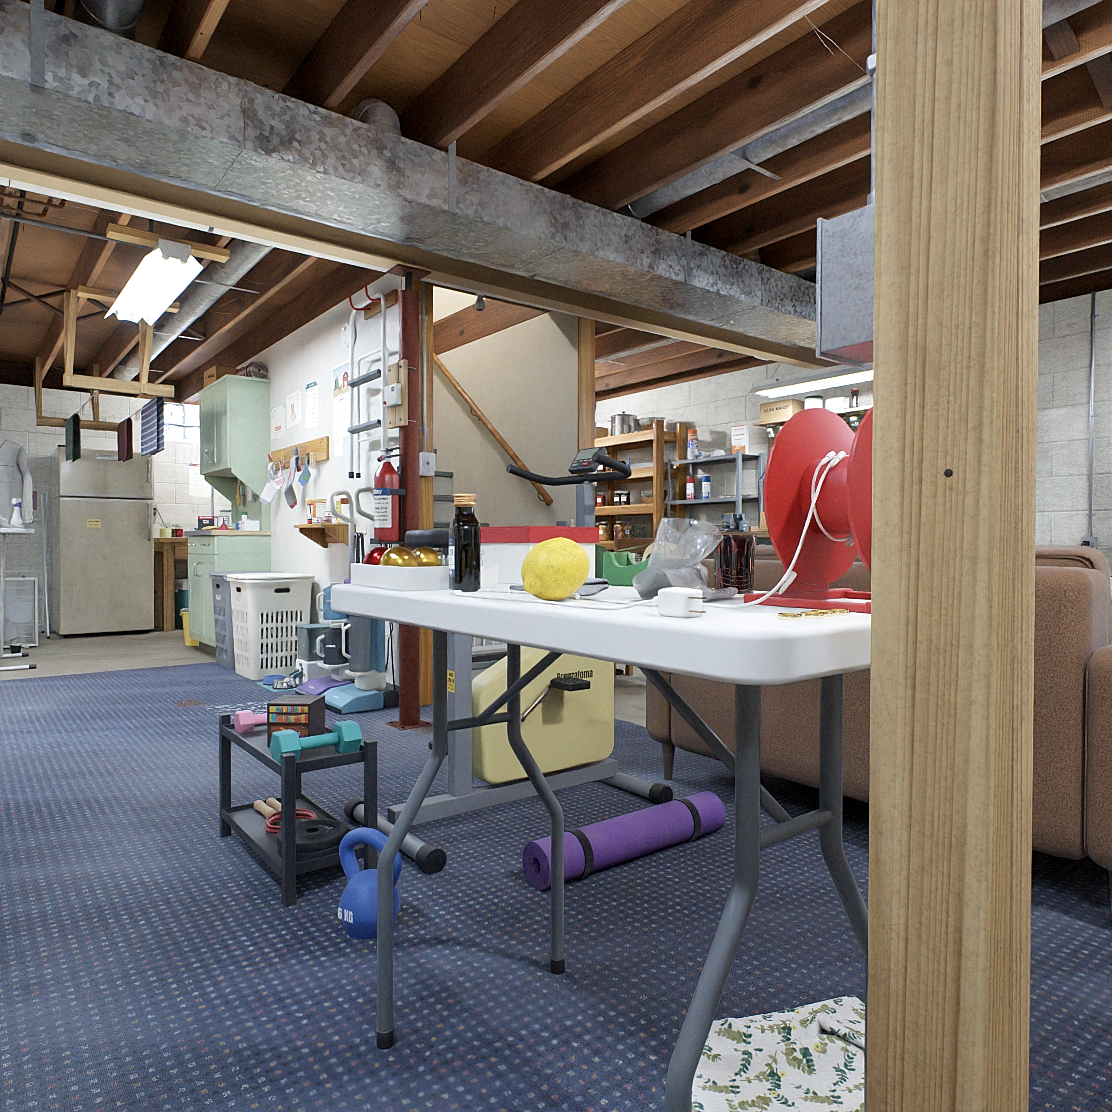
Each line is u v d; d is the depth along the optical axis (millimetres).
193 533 5667
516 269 3331
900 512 580
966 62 539
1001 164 530
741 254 3748
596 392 7813
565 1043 1250
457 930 1614
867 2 2316
